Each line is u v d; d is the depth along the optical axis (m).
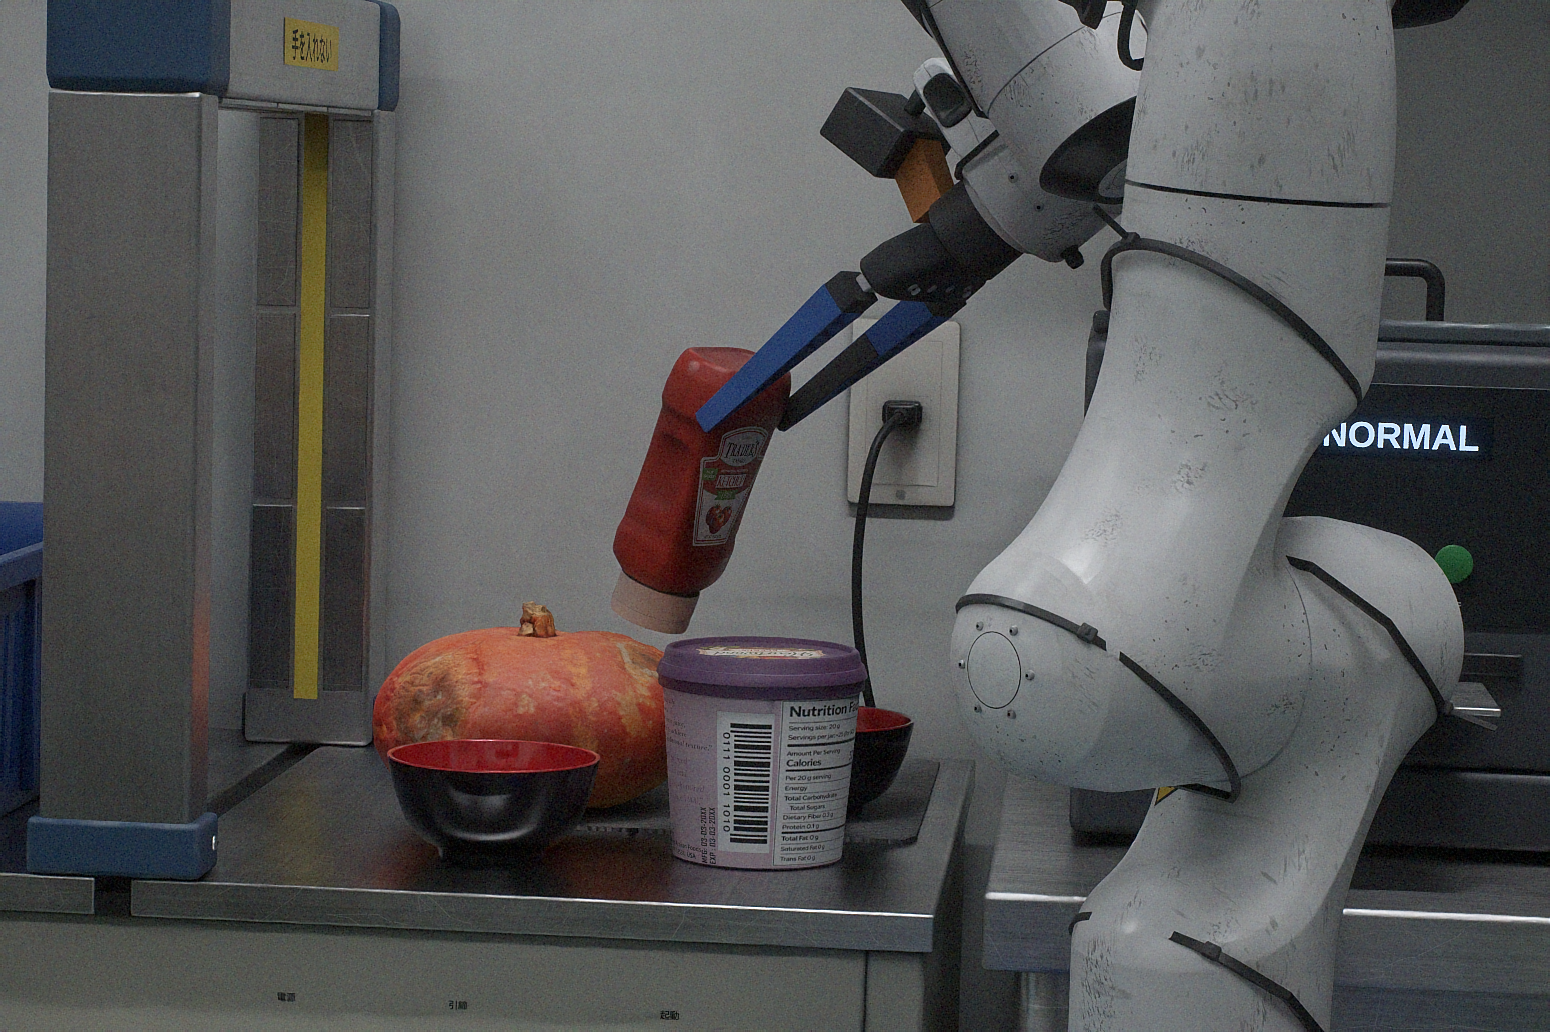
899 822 2.266
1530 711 2.065
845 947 2.008
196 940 2.047
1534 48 2.496
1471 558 2.056
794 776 2.108
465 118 2.561
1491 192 2.507
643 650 2.273
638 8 2.544
